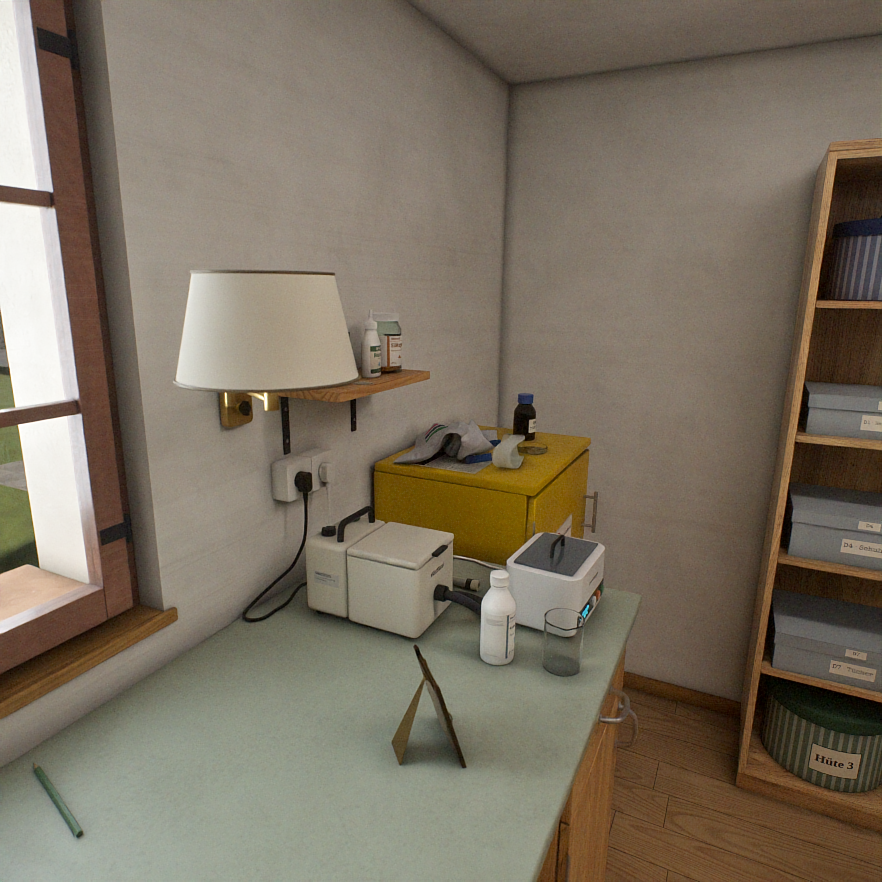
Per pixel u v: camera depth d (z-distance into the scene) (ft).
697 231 6.822
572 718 3.234
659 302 7.146
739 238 6.657
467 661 3.719
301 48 4.169
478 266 7.182
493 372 7.987
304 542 4.530
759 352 6.796
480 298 7.340
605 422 7.710
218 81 3.590
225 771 2.856
